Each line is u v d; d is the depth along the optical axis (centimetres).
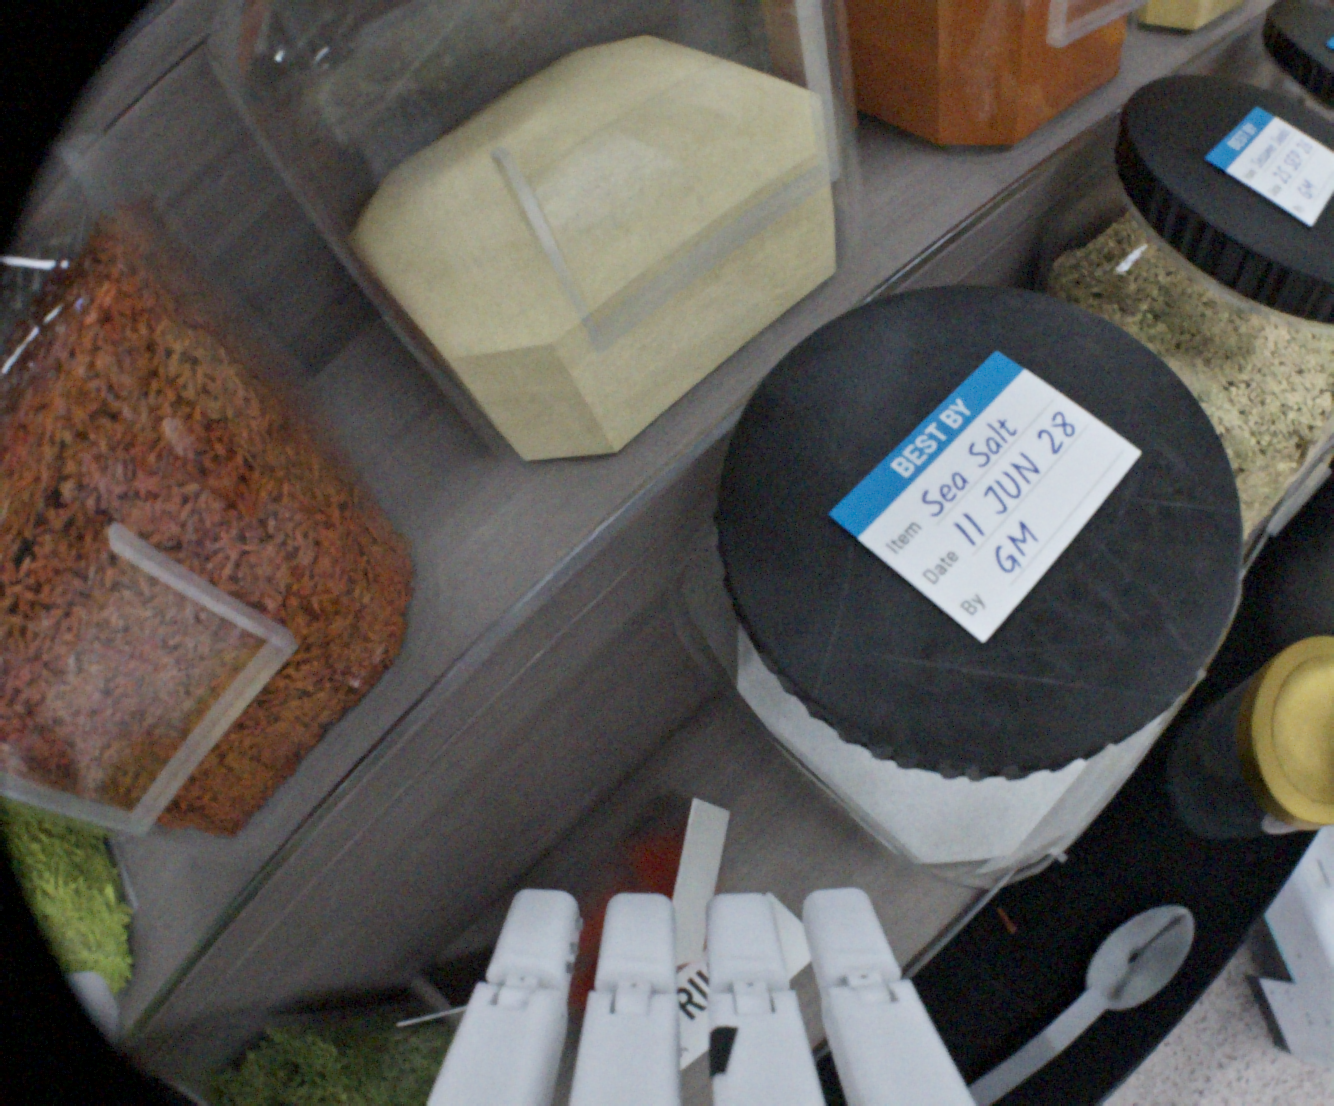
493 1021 9.4
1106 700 12.1
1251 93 19.1
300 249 18.2
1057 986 28.8
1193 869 30.1
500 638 16.8
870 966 12.1
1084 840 31.5
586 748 24.3
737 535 14.1
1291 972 77.3
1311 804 21.4
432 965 26.2
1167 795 31.8
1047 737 12.0
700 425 18.7
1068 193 23.8
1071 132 22.4
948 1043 28.3
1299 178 16.9
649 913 13.4
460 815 20.6
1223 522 13.2
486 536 18.1
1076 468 13.8
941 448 14.3
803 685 12.9
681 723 29.4
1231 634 34.5
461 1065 8.1
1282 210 16.6
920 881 26.4
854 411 15.0
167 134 12.2
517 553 17.8
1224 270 17.3
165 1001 13.0
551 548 17.7
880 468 14.2
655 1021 10.0
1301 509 36.7
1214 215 16.6
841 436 14.8
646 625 22.0
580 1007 25.3
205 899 14.5
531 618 17.3
